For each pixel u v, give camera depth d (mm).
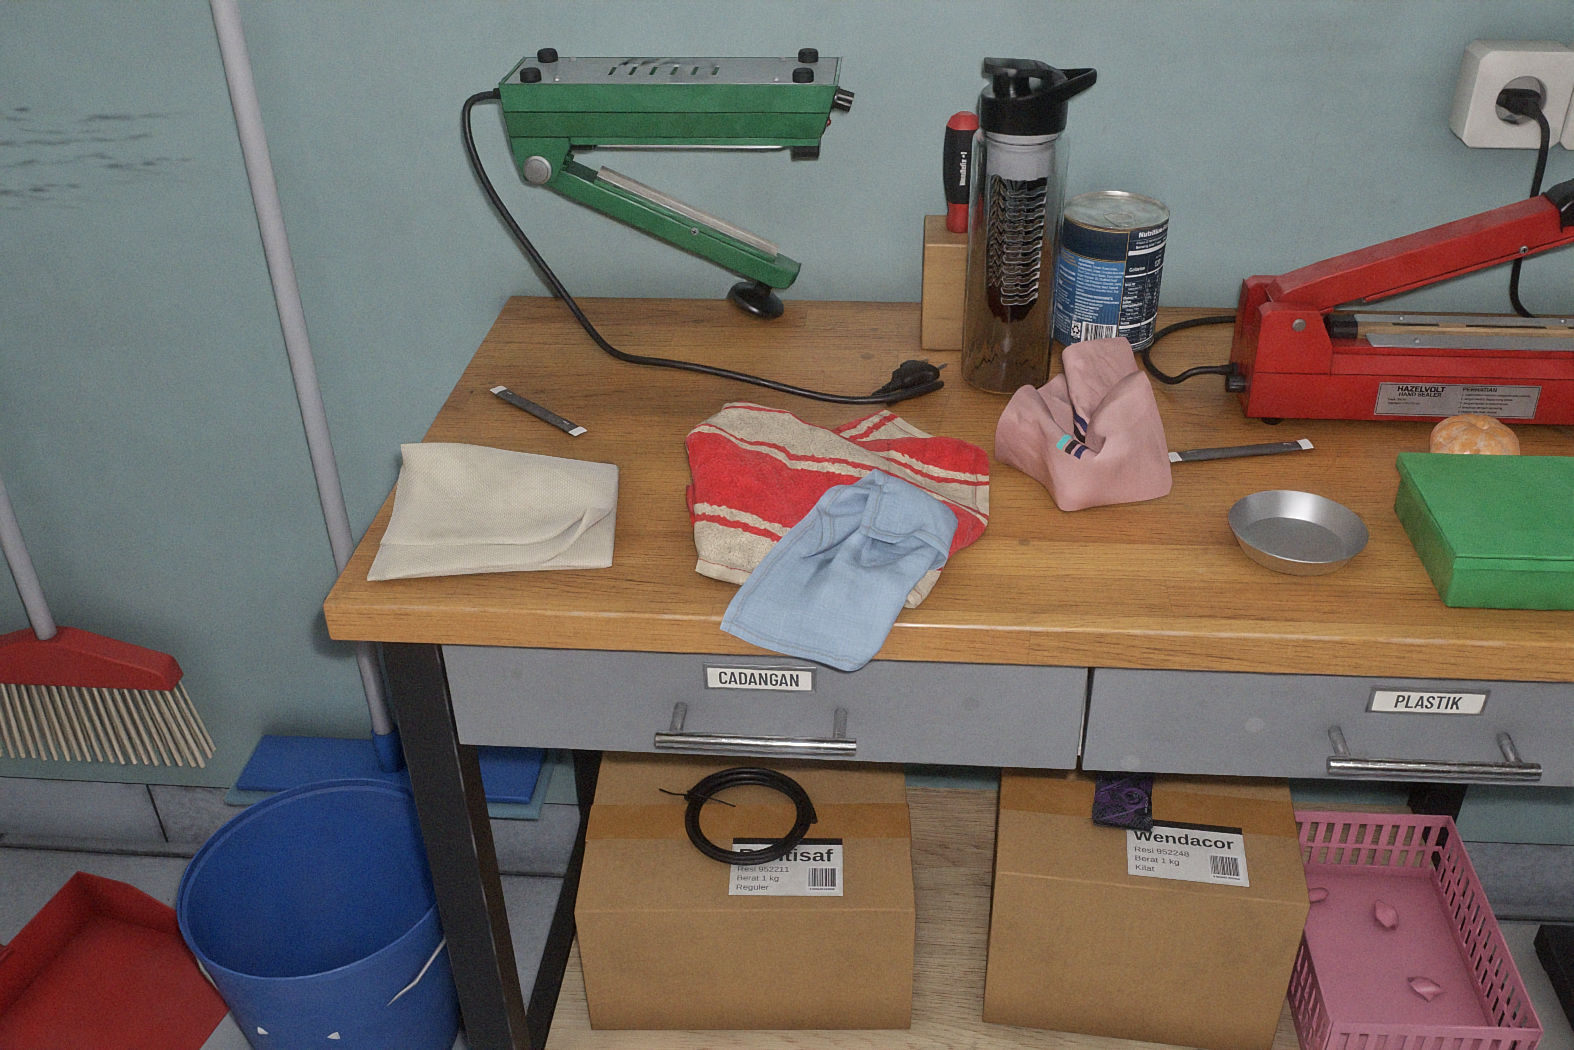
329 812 1515
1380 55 1151
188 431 1442
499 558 935
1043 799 1275
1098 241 1137
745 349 1221
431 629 915
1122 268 1144
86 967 1604
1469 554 859
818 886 1245
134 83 1248
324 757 1606
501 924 1142
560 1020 1322
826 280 1297
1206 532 964
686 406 1134
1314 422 1093
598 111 1066
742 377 1075
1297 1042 1285
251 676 1615
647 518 992
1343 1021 1196
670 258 1298
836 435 1011
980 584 917
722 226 1141
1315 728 941
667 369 1191
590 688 973
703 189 1260
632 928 1238
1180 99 1184
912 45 1178
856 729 974
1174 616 884
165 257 1338
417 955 1357
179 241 1328
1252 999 1236
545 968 1400
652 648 909
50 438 1460
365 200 1291
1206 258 1257
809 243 1279
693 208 1139
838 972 1265
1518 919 1630
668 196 1137
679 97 1053
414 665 972
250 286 1347
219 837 1444
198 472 1468
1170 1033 1277
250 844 1476
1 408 1445
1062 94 1016
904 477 975
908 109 1207
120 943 1634
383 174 1276
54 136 1281
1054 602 899
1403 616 879
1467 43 1140
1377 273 1039
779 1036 1303
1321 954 1365
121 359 1402
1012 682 941
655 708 978
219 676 1619
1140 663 884
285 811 1494
